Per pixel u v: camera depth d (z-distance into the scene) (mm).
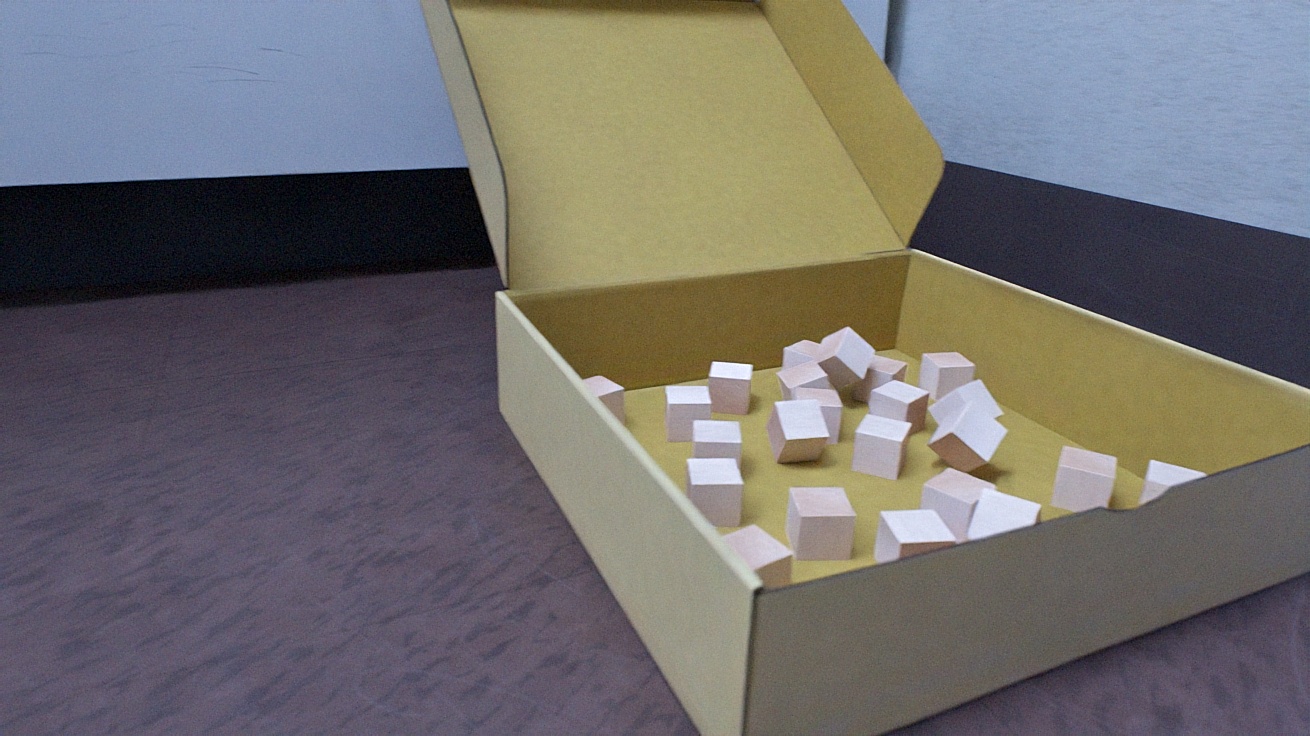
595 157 593
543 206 553
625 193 580
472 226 873
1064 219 766
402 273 813
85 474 448
